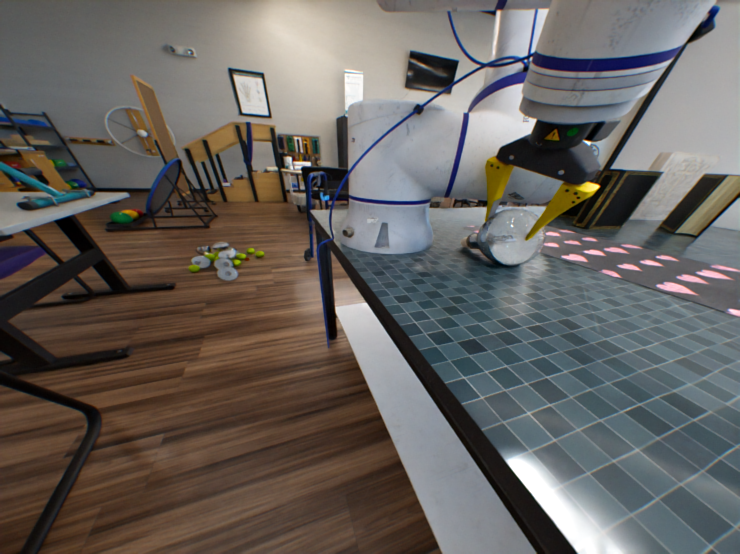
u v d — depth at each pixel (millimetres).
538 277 406
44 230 2557
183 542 569
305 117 5084
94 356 1020
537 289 366
